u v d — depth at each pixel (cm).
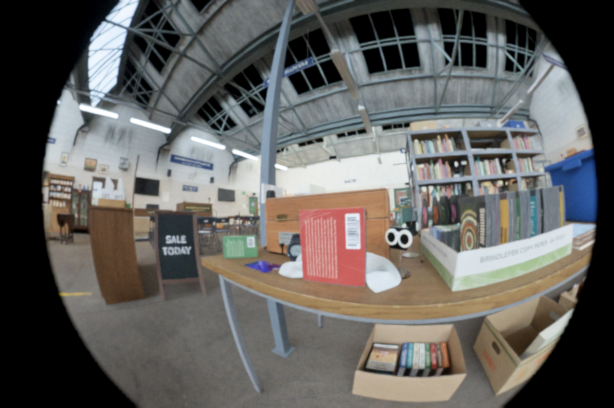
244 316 100.8
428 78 365.8
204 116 635.0
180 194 584.7
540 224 10.5
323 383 43.7
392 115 517.6
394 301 18.7
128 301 56.1
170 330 55.4
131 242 77.1
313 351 68.7
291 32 190.5
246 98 547.2
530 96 173.9
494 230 16.1
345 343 74.8
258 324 93.1
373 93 477.1
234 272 31.8
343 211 27.7
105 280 40.8
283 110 593.0
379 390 31.1
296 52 383.8
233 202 886.7
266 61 417.3
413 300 17.8
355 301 20.6
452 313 13.5
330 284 27.5
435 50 274.8
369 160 995.0
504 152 124.9
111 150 255.5
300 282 28.8
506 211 15.2
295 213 47.7
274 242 50.6
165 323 59.5
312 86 490.8
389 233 30.3
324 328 92.7
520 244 11.6
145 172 419.1
